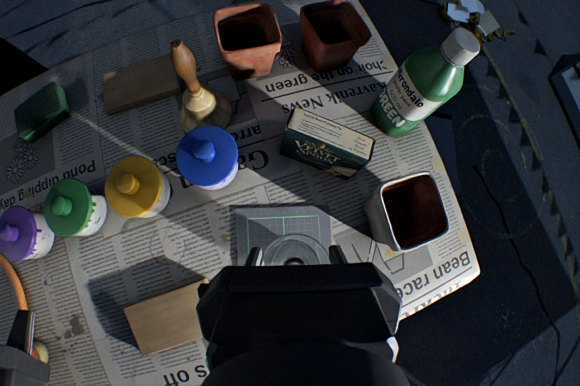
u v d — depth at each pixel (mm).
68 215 291
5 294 299
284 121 406
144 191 310
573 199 1347
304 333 106
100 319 321
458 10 1388
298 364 72
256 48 329
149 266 345
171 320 322
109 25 1150
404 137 428
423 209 355
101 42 1128
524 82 1451
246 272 153
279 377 68
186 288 333
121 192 291
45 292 313
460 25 1450
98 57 388
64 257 328
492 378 1074
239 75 392
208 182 323
